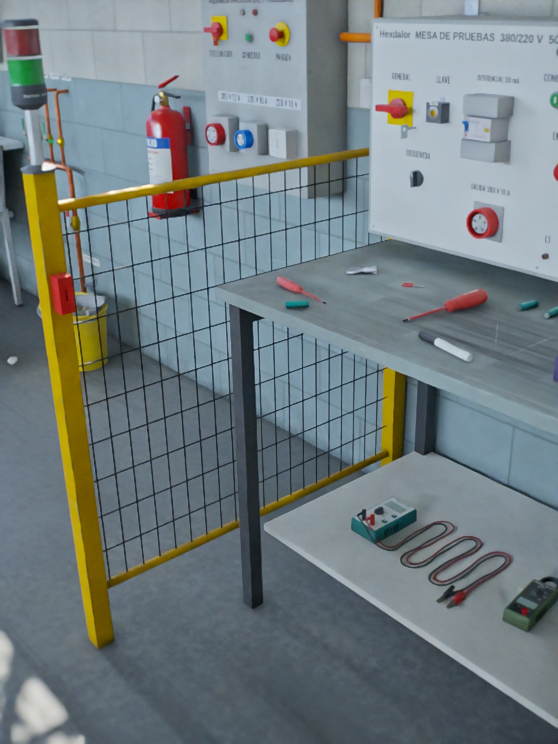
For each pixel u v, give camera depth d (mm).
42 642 2198
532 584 1966
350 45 2451
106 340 3842
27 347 4071
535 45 1669
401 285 1943
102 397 3544
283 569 2460
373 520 2190
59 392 1888
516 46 1702
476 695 1997
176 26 3072
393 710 1963
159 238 3568
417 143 1972
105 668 2108
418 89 1925
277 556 2518
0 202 4370
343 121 2537
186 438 3201
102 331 3774
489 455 2474
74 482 1973
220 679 2067
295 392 3125
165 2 3083
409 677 2057
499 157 1764
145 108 3379
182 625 2249
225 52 2644
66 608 2321
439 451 2630
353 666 2097
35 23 1593
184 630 2231
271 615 2278
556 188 1723
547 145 1712
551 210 1747
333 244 2745
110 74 3514
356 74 2465
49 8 3763
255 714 1962
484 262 2092
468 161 1874
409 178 2020
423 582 2043
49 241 1753
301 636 2201
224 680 2063
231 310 1981
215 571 2459
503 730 1898
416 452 2618
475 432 2492
